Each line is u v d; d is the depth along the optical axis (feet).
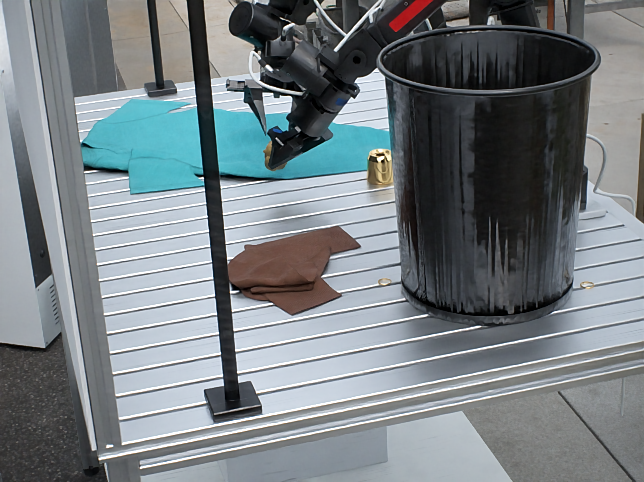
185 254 6.385
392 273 6.084
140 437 4.933
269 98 8.475
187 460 5.038
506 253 5.415
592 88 17.130
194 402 5.141
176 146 7.734
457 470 8.342
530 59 5.852
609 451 9.675
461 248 5.434
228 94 8.592
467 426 8.796
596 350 5.359
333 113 6.643
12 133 10.633
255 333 5.626
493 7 6.175
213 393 5.121
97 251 6.468
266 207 6.870
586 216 6.512
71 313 4.610
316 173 7.237
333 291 5.932
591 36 19.272
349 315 5.732
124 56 19.711
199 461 5.055
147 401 5.165
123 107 8.438
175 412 5.081
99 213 6.900
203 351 5.506
